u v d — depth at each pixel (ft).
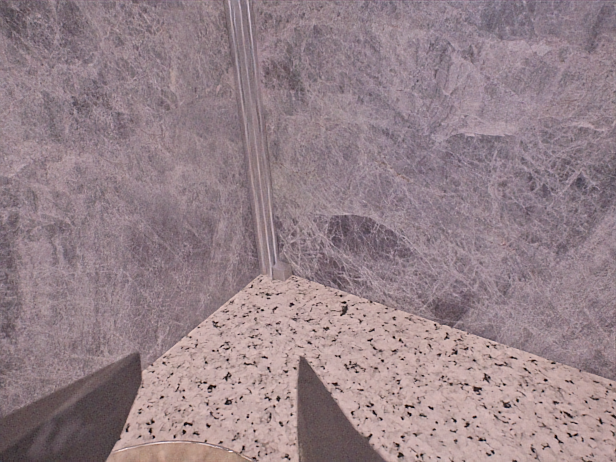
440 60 1.601
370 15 1.668
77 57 1.417
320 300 2.399
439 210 1.885
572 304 1.745
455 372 1.885
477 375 1.863
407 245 2.065
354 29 1.728
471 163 1.712
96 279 1.672
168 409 1.798
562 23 1.350
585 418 1.647
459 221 1.856
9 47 1.246
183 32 1.758
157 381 1.938
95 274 1.663
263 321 2.267
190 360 2.044
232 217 2.306
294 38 1.896
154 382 1.934
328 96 1.934
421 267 2.079
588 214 1.559
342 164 2.061
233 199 2.279
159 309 1.999
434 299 2.123
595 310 1.704
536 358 1.930
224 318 2.308
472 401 1.746
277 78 2.043
